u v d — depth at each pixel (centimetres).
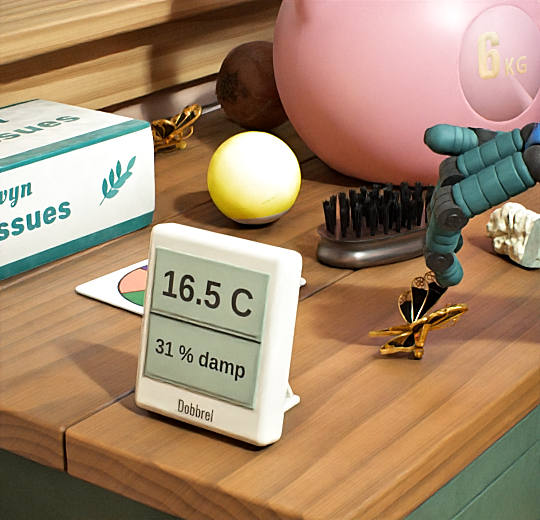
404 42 95.9
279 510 61.3
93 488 69.9
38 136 91.0
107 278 86.4
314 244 92.8
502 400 71.6
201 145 115.0
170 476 64.6
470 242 93.0
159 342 68.0
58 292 84.9
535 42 99.7
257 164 92.7
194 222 97.0
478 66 97.2
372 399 71.2
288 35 101.7
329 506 61.3
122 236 94.5
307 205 100.4
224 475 63.9
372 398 71.3
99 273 87.9
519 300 83.5
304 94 101.1
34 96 108.0
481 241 93.2
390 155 100.0
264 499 61.9
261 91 114.6
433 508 71.2
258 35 130.7
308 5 98.7
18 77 106.2
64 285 86.0
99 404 70.7
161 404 68.4
